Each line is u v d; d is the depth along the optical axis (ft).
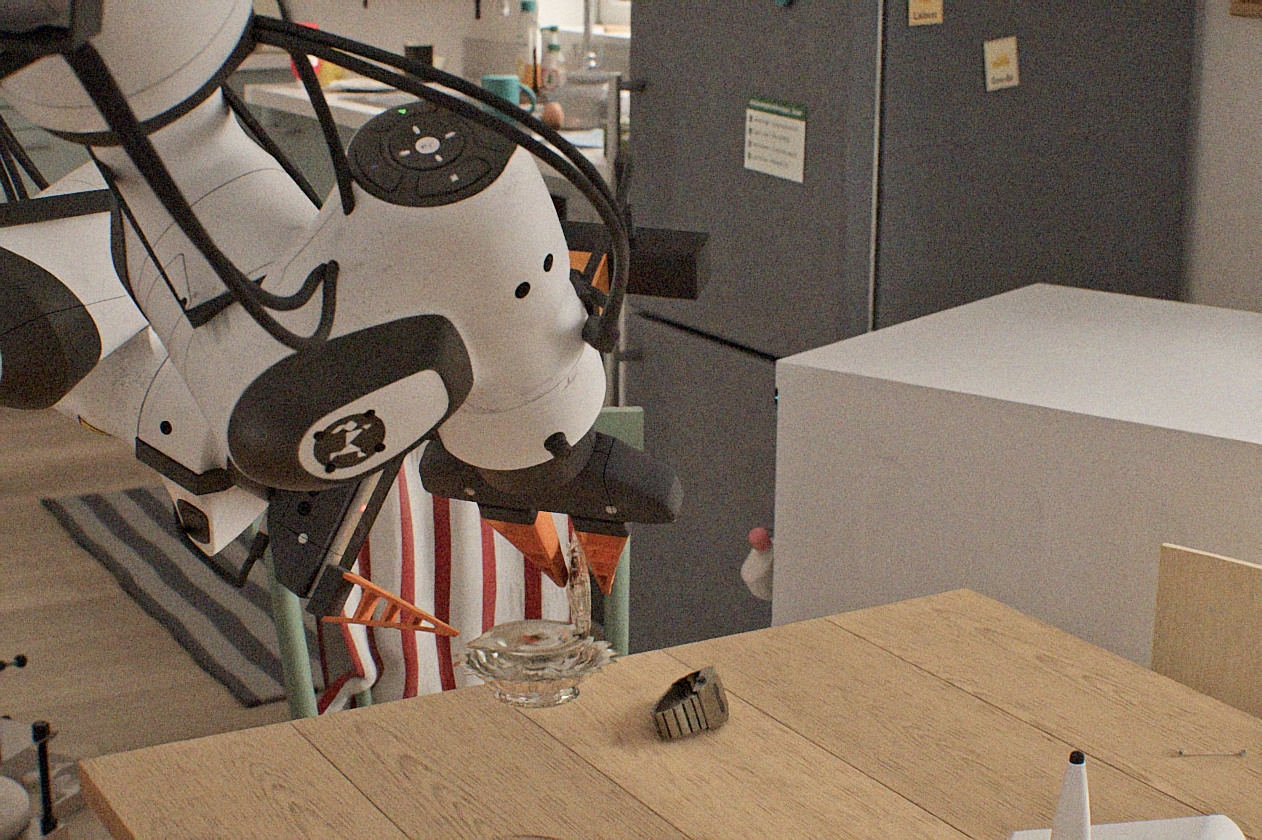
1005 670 5.238
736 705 4.993
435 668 6.161
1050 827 4.323
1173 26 9.766
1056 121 9.507
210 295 2.824
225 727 11.100
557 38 15.747
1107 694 5.076
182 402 3.765
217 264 2.239
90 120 2.274
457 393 2.870
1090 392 6.525
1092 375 6.768
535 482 3.233
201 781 4.503
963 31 9.113
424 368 2.785
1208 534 6.070
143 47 2.200
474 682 6.199
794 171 9.270
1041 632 5.519
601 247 3.119
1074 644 5.429
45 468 16.208
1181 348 7.216
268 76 20.055
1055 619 6.451
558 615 6.301
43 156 19.071
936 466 6.621
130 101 2.255
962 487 6.575
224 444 2.811
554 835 4.271
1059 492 6.359
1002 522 6.518
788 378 6.920
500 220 2.756
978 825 4.333
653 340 10.587
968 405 6.505
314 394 2.737
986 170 9.351
